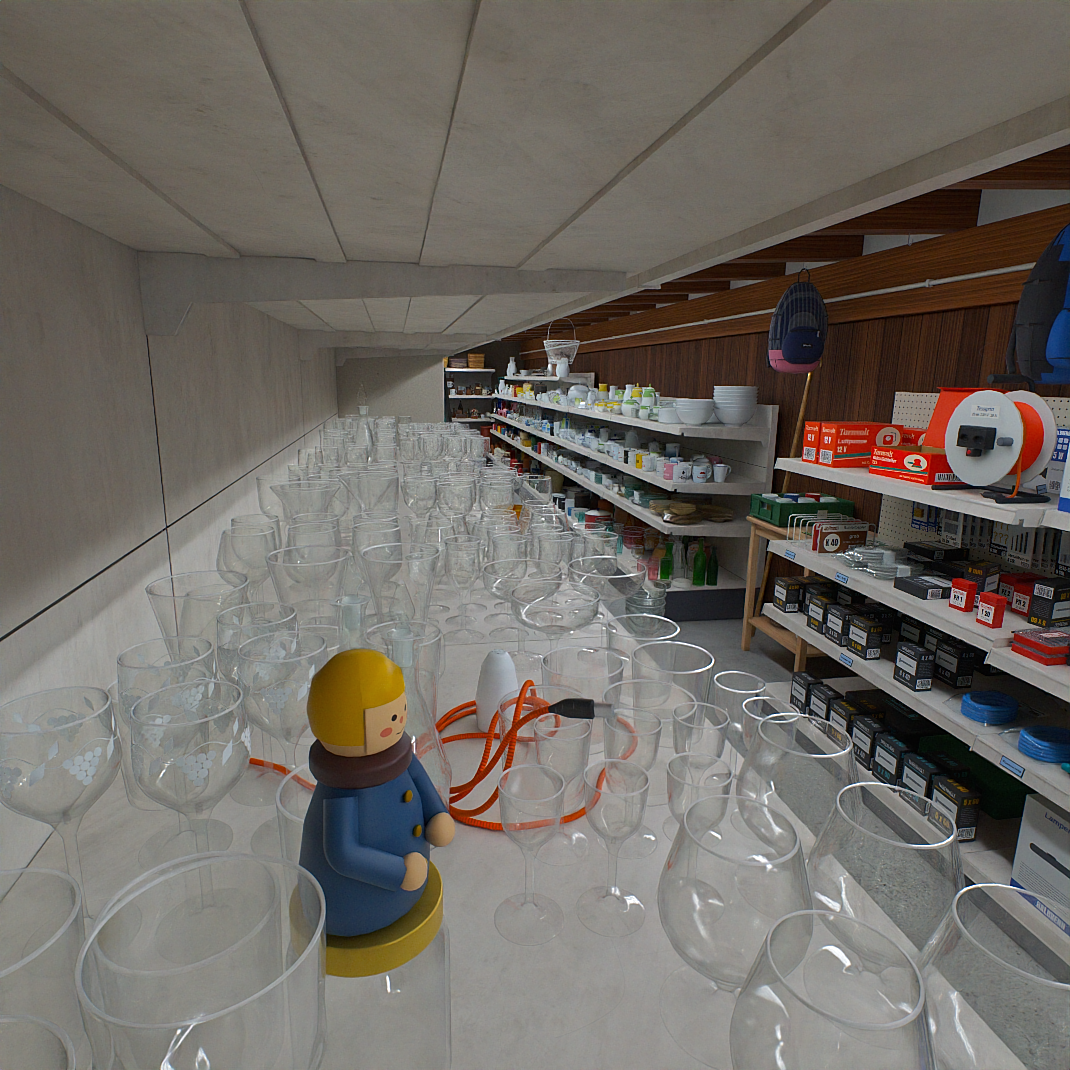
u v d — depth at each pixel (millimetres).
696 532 4232
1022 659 1852
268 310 1434
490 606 1074
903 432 2762
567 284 838
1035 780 1803
